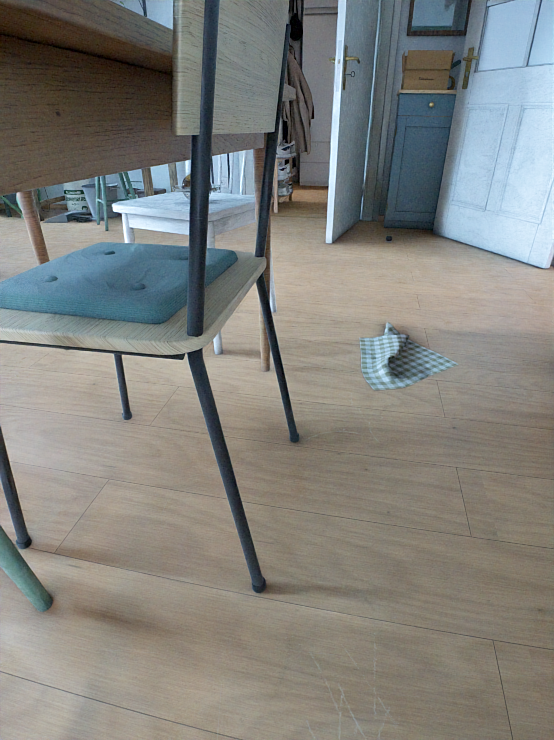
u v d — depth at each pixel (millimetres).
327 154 5113
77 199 3509
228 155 3215
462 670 576
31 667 574
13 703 535
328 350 1416
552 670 573
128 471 918
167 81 489
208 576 704
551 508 829
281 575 706
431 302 1809
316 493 867
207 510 826
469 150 2530
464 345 1455
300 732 515
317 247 2612
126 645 605
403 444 1001
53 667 576
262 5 413
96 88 367
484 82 2327
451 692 553
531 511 823
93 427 1050
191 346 475
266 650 602
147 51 350
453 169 2674
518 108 2180
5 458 648
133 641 610
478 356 1386
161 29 355
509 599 666
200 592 679
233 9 357
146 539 766
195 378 504
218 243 2692
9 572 576
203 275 441
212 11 321
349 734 513
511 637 614
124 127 417
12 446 984
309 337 1502
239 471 921
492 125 2347
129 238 1361
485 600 666
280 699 547
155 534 776
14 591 672
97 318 519
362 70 2575
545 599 665
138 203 1301
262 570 714
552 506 833
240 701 545
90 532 777
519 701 541
